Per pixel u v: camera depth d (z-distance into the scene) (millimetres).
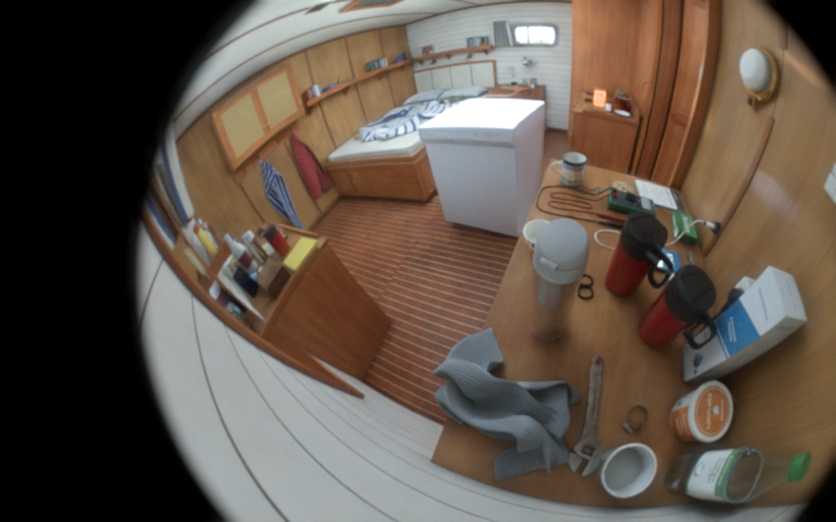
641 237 345
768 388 184
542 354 415
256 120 847
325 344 920
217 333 137
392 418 568
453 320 1456
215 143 570
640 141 1281
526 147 1359
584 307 464
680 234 545
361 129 2162
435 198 2199
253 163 1106
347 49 1446
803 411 88
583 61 1492
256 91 673
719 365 269
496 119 1172
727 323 265
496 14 1776
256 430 78
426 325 1440
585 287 488
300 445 118
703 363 307
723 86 318
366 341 1232
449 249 1796
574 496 263
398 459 246
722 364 264
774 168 213
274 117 1022
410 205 2168
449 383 345
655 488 244
